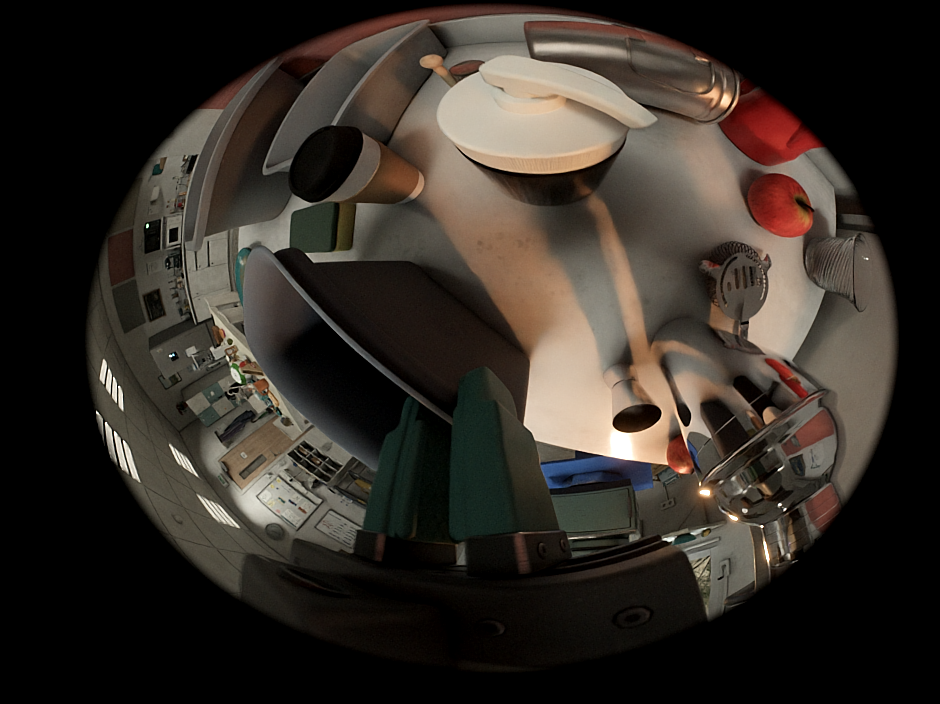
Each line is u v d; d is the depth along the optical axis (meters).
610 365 0.194
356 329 0.079
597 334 0.184
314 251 0.181
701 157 0.075
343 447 0.132
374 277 0.130
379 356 0.081
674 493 1.052
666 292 0.149
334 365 0.159
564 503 0.433
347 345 0.179
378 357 0.080
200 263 1.184
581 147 0.053
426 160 0.142
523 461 0.053
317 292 0.076
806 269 0.070
